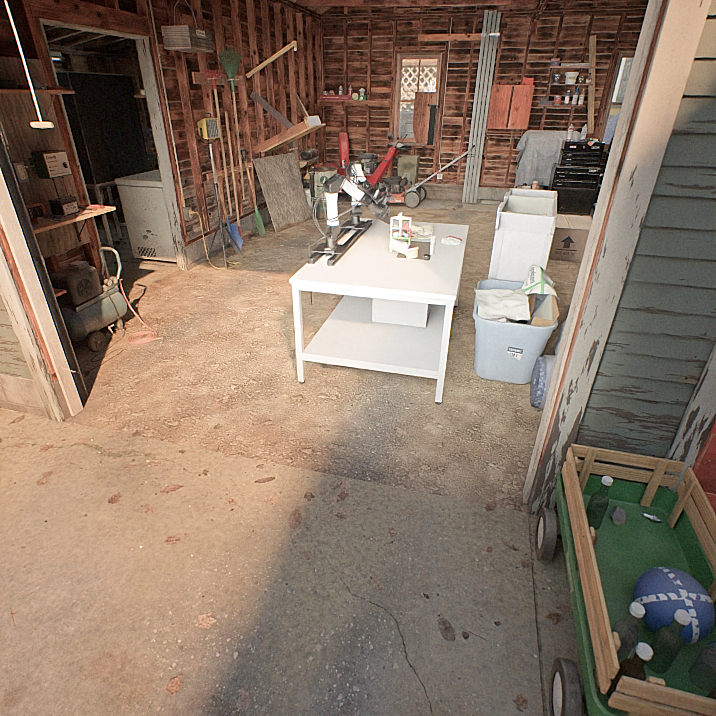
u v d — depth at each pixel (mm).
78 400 2667
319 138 8241
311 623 1629
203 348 3374
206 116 4929
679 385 1642
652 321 1559
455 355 3314
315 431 2555
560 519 1721
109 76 4592
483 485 2211
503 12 6788
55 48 6021
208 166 5113
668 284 1497
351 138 8233
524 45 6984
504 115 7207
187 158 4741
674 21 1173
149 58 3922
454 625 1627
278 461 2344
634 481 1873
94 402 2778
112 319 3457
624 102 1366
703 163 1315
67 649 1546
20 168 2879
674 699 1036
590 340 1617
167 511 2059
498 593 1733
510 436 2530
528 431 2569
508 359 2895
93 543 1910
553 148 6918
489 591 1740
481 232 6315
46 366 2457
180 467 2302
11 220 2143
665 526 1724
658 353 1600
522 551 1894
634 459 1718
